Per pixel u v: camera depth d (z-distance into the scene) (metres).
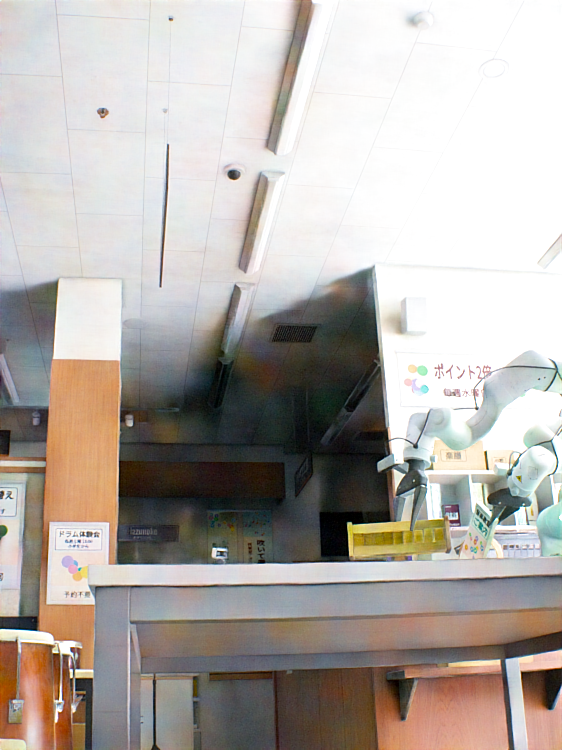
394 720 2.994
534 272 6.755
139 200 5.615
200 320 7.357
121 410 9.324
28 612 5.799
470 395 6.254
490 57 4.452
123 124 4.873
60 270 6.435
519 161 5.348
